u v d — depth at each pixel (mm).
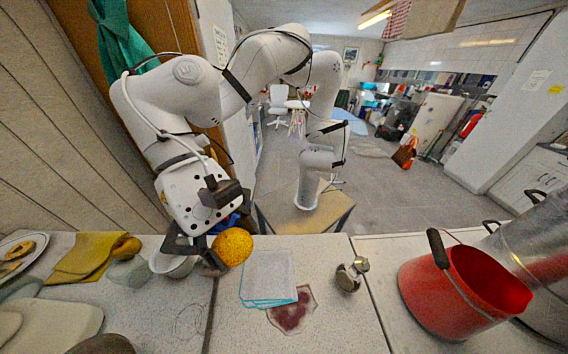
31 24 398
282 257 377
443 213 1602
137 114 152
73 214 543
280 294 312
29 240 351
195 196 191
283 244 412
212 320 269
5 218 366
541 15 1370
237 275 343
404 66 3587
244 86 298
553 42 1093
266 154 2616
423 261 288
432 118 2412
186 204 181
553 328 214
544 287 217
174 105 184
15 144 386
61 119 502
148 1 462
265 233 901
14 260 312
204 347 234
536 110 1245
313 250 400
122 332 244
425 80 3038
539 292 222
